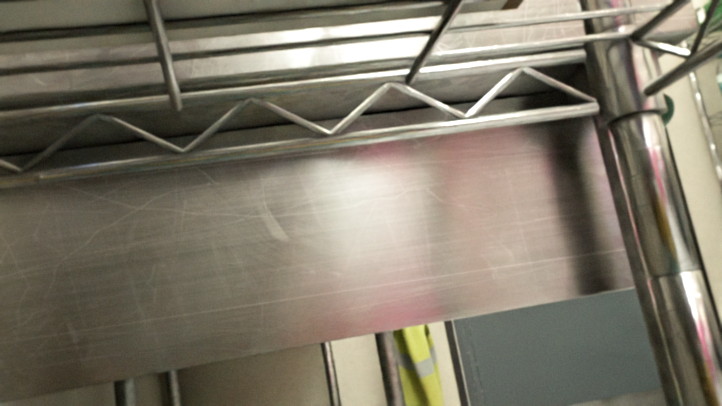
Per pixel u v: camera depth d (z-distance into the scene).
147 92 0.433
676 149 2.898
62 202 0.496
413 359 2.373
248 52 0.294
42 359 0.473
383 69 0.463
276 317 0.502
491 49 0.342
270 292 0.505
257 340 0.497
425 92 0.522
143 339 0.485
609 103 0.360
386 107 0.541
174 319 0.491
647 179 0.351
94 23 0.256
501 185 0.550
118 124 0.325
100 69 0.429
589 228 0.554
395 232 0.529
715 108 2.966
